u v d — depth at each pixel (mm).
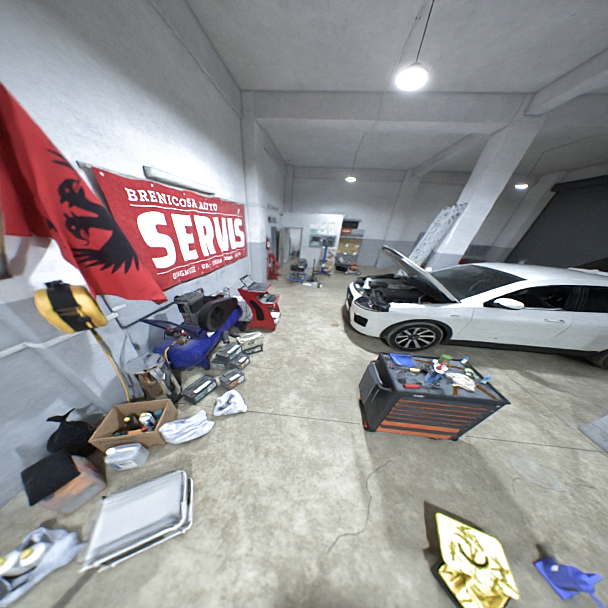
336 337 3383
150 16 1726
